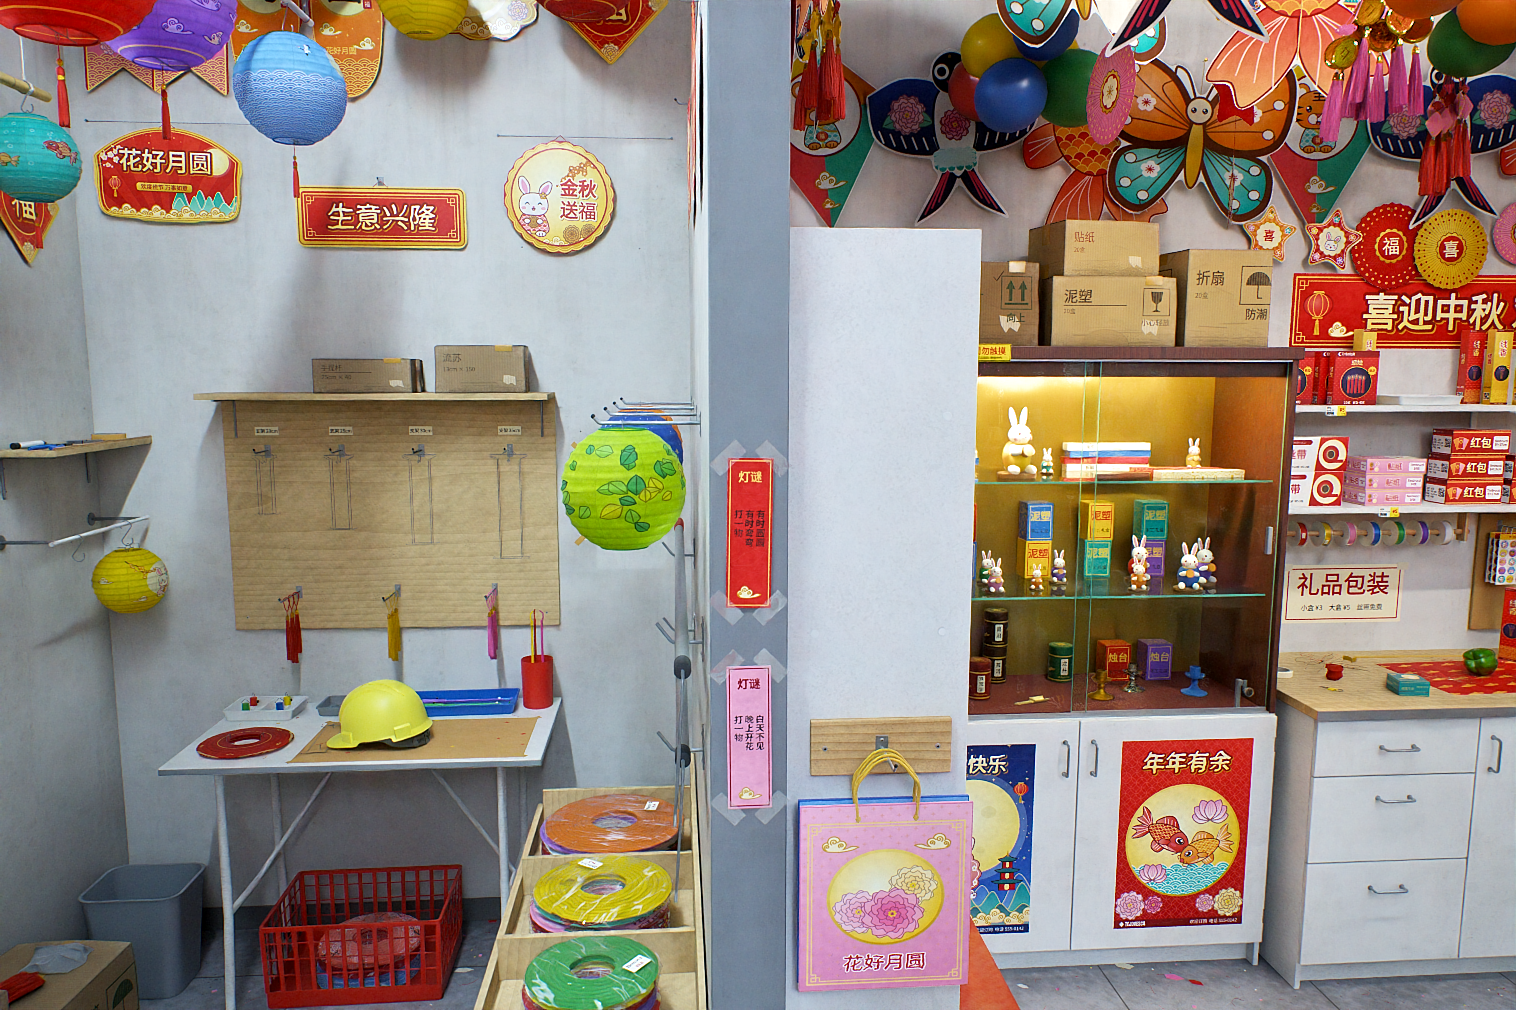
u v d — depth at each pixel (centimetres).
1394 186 346.2
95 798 323.7
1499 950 318.6
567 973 198.3
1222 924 324.7
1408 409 335.4
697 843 235.7
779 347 139.1
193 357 324.3
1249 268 310.3
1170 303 307.7
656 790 290.0
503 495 335.8
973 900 317.2
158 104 314.1
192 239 319.8
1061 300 307.3
